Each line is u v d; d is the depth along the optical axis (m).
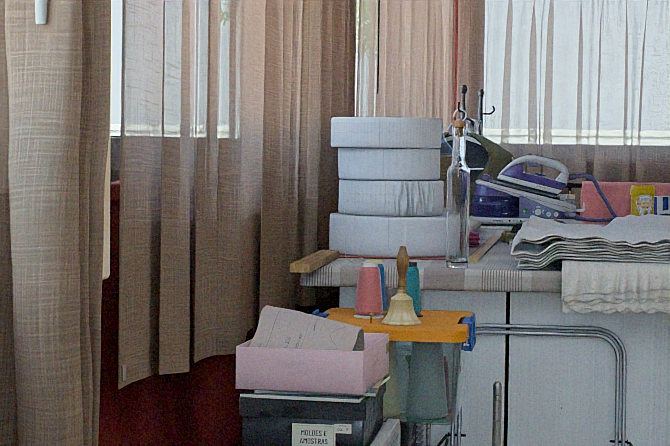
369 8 5.038
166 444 2.902
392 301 3.195
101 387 2.487
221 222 2.890
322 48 4.125
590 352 3.532
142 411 2.732
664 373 3.510
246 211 3.132
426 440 3.493
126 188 2.379
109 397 2.531
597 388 3.534
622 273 3.425
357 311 3.302
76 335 1.792
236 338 2.958
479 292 3.563
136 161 2.421
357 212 3.860
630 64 8.474
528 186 5.424
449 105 8.397
